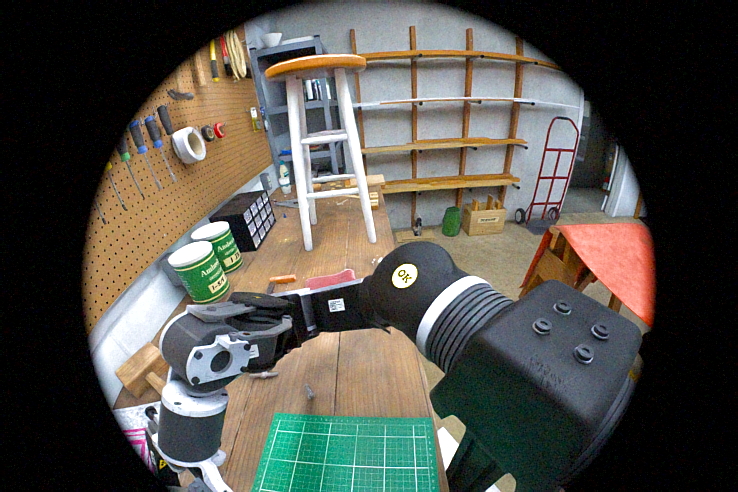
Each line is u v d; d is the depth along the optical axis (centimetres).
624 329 15.1
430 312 23.1
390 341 59.0
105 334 50.4
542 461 14.6
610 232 127.2
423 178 260.6
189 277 68.9
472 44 189.1
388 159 259.9
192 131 74.8
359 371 53.2
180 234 79.0
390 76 213.7
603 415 11.5
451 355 21.4
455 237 280.8
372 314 30.3
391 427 43.0
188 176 83.5
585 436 11.2
